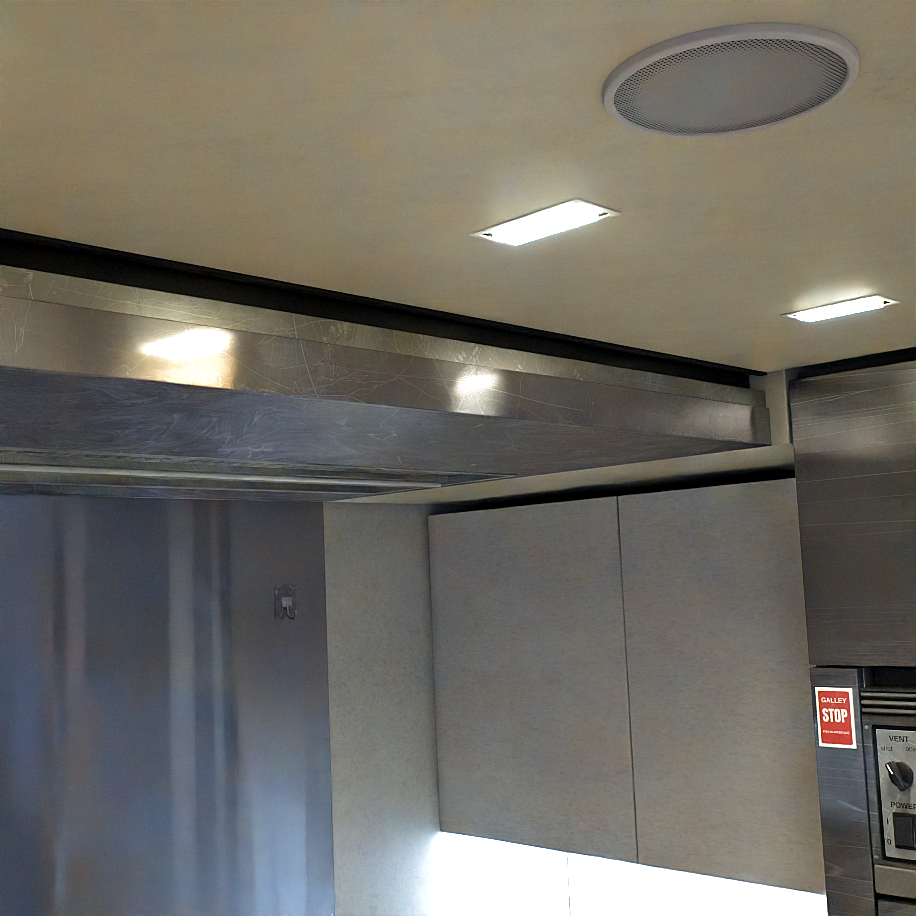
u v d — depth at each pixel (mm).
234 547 2219
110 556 2036
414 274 1073
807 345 1496
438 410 1211
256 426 1264
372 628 2446
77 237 921
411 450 1550
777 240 1014
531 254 1024
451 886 2527
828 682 1608
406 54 629
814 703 1621
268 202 858
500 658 2414
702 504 2091
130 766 2021
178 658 2110
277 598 2277
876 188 886
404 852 2443
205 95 669
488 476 2005
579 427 1389
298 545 2327
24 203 837
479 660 2456
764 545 2000
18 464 1526
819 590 1624
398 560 2517
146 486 1872
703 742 2066
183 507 2150
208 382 1014
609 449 1642
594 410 1398
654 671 2146
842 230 992
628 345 1446
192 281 1049
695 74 655
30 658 1916
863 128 763
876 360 1613
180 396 1054
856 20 612
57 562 1966
